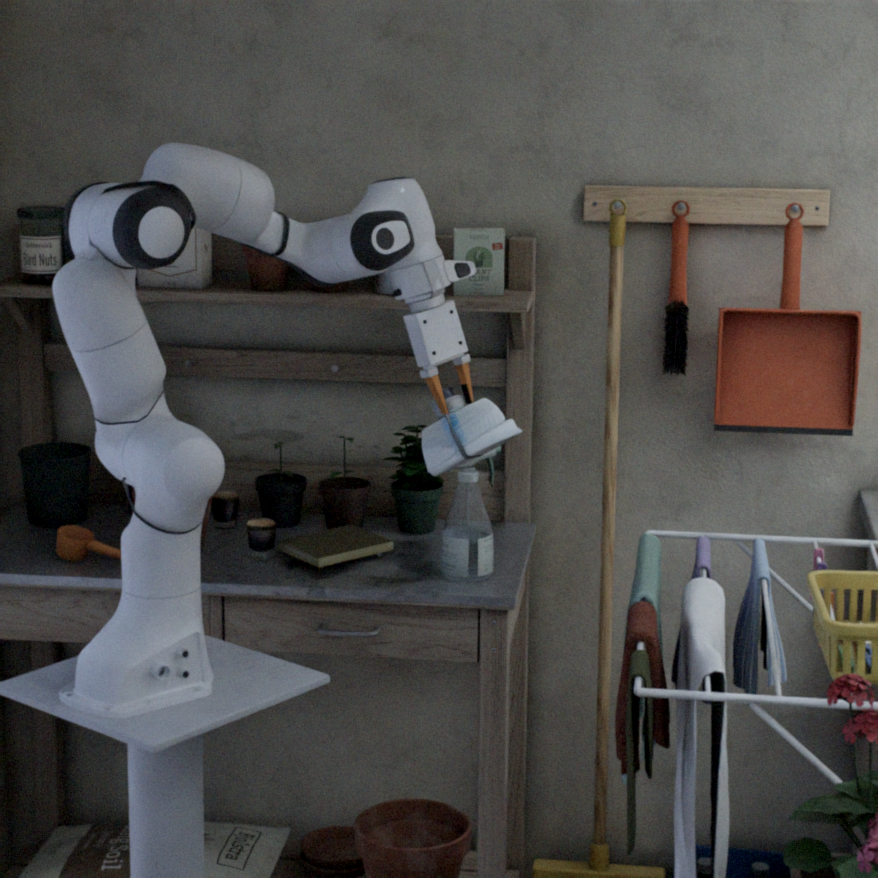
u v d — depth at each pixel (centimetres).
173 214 249.3
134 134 332.4
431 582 301.3
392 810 332.8
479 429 288.0
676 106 319.6
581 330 330.4
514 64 321.4
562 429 334.9
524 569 310.6
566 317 330.2
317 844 349.2
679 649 243.4
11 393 346.3
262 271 320.8
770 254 323.3
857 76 314.9
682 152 321.3
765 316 320.6
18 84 333.0
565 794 350.6
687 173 321.9
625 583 339.9
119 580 302.1
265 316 337.0
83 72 331.1
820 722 341.2
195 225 262.1
